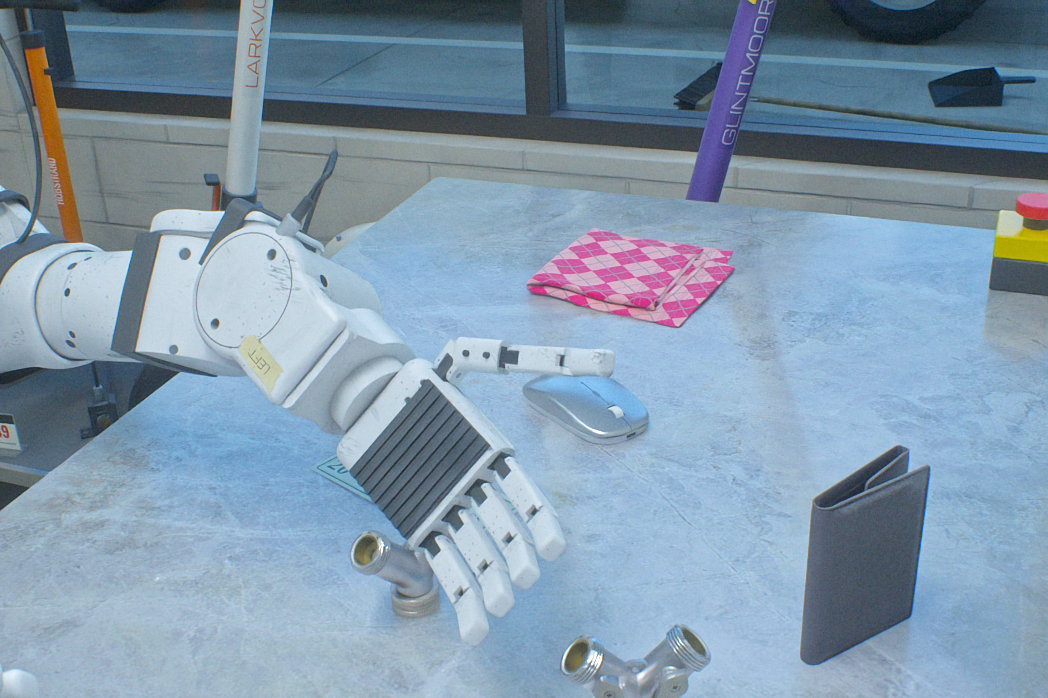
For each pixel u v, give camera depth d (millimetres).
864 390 1000
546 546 636
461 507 715
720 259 1240
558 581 799
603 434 940
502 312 1159
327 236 2656
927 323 1101
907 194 2181
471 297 1191
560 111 2449
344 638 758
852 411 972
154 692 722
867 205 2215
